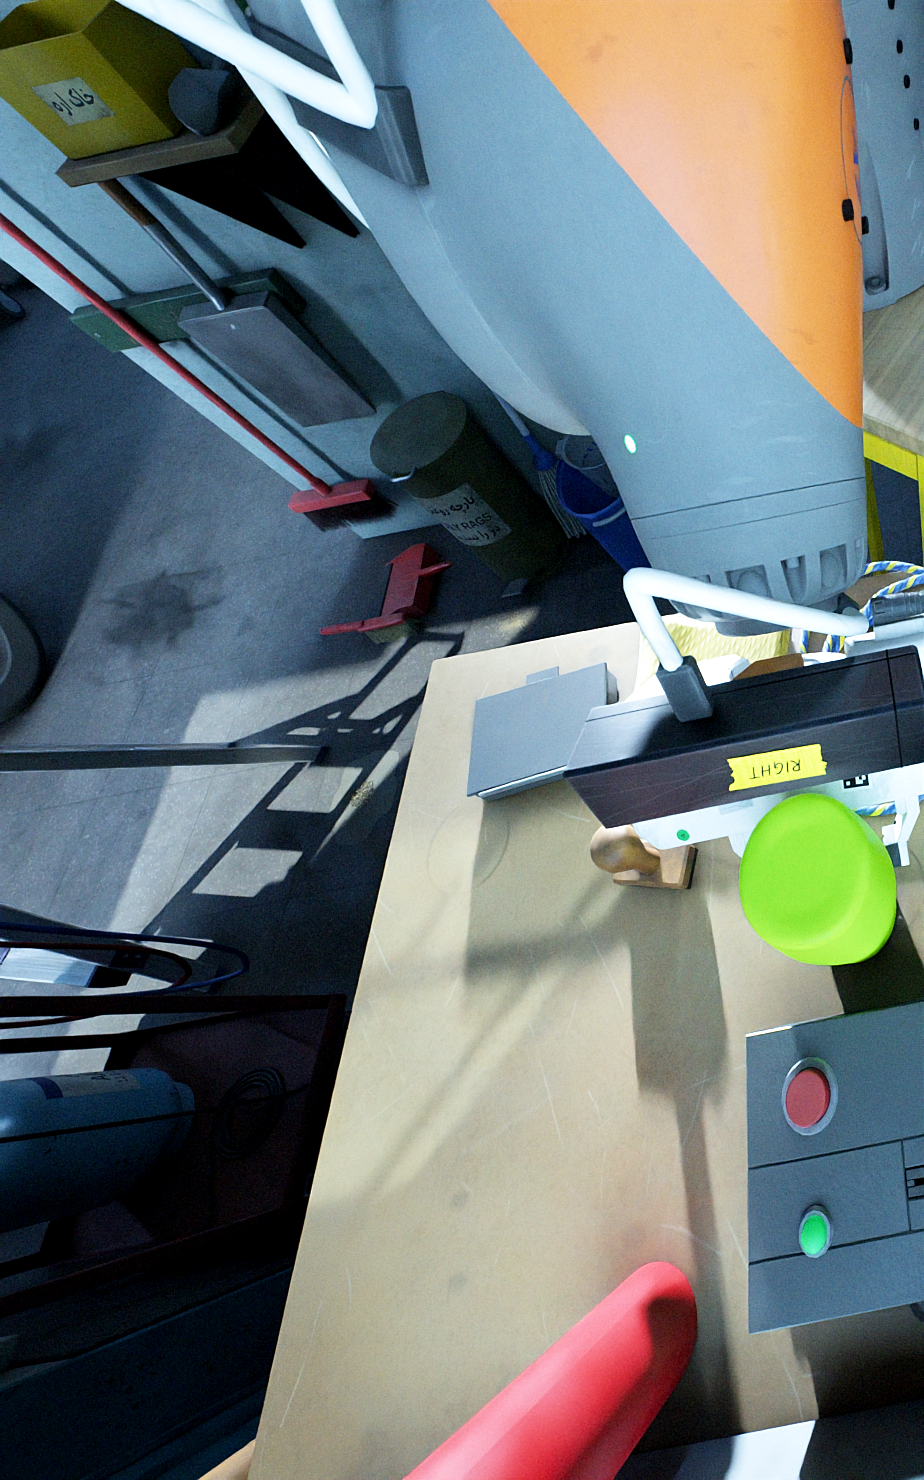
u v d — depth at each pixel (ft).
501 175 0.408
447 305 0.497
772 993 1.056
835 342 0.548
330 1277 0.932
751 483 0.542
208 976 4.203
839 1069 0.819
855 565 0.679
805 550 0.601
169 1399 2.602
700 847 1.170
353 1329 0.904
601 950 1.105
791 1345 0.865
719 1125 0.981
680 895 1.135
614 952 1.102
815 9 0.432
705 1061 1.020
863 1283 0.726
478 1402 0.861
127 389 7.201
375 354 4.465
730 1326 0.878
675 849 1.117
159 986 4.290
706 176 0.420
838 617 0.529
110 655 5.553
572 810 1.219
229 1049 3.727
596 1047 1.040
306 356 4.154
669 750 0.500
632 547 5.100
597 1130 0.990
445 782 1.263
